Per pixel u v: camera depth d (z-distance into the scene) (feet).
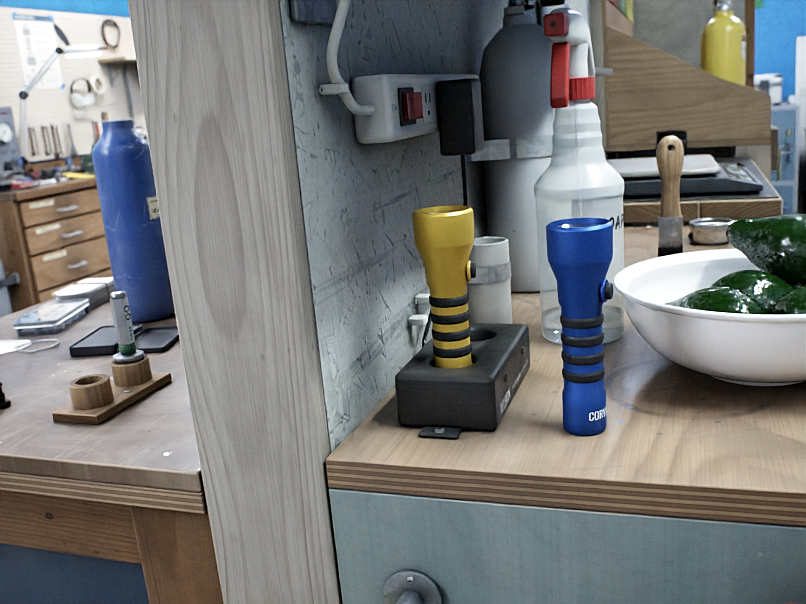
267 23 1.722
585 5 6.695
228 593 2.196
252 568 2.143
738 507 1.676
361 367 2.225
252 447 2.034
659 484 1.720
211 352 1.997
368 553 2.014
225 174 1.851
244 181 1.840
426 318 2.586
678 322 2.065
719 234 4.009
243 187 1.845
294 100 1.837
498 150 3.269
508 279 2.936
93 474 2.241
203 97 1.817
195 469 2.135
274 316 1.910
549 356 2.590
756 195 4.670
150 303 3.709
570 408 1.979
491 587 1.925
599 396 1.961
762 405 2.067
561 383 2.347
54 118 15.115
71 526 2.519
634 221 4.837
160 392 2.762
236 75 1.776
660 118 7.048
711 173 4.747
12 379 3.044
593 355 1.932
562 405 2.017
